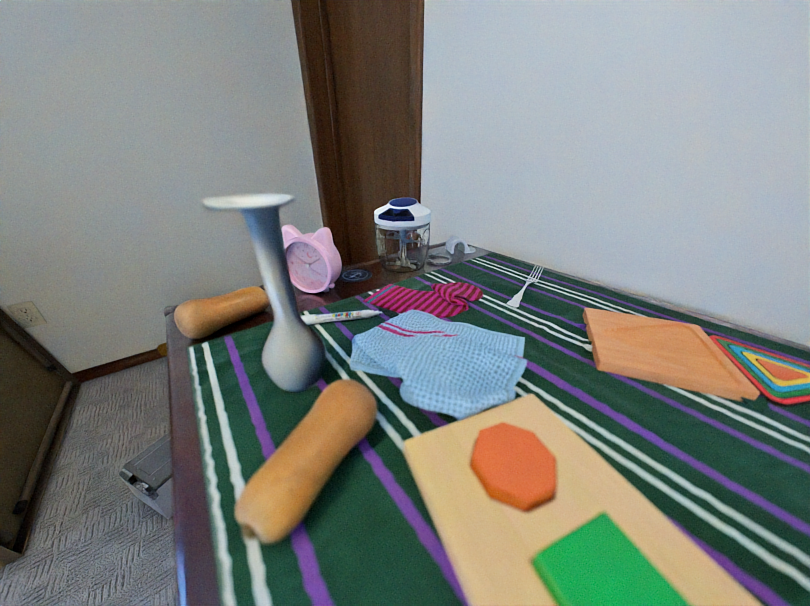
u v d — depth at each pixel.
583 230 0.640
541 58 0.608
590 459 0.241
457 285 0.591
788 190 0.413
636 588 0.162
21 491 0.924
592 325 0.431
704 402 0.320
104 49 1.097
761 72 0.403
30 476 0.953
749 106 0.419
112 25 1.088
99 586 0.758
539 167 0.675
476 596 0.168
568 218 0.657
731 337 0.430
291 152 1.602
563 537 0.183
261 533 0.185
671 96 0.476
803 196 0.405
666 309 0.506
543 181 0.677
